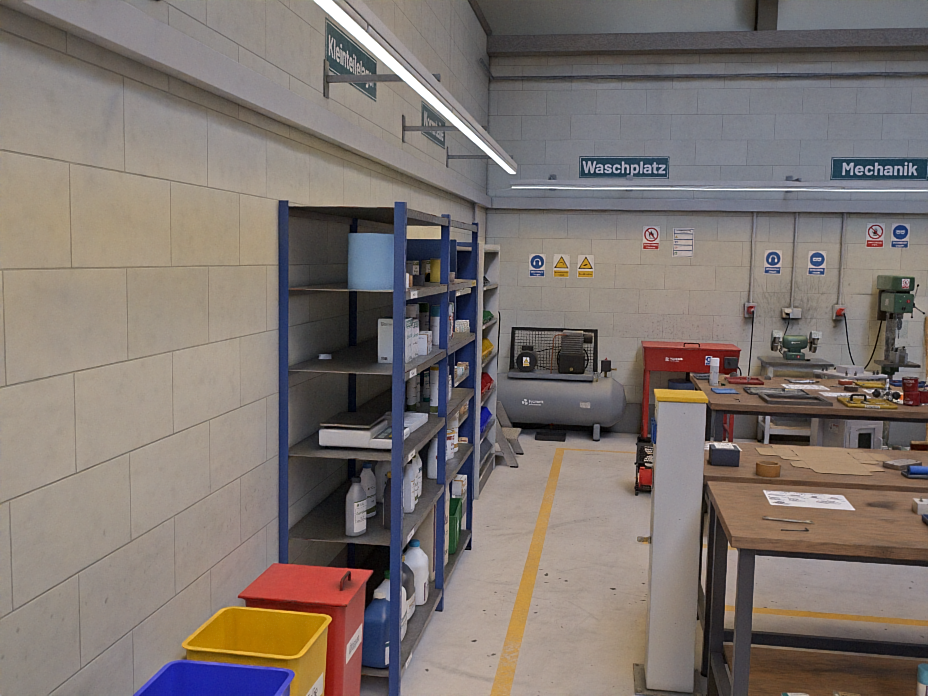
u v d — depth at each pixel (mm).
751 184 8458
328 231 4122
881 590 4989
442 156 6853
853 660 3581
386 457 3560
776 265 8979
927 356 8744
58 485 2131
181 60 2538
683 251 9106
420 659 4025
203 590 2939
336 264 4261
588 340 8994
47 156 2046
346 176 4374
